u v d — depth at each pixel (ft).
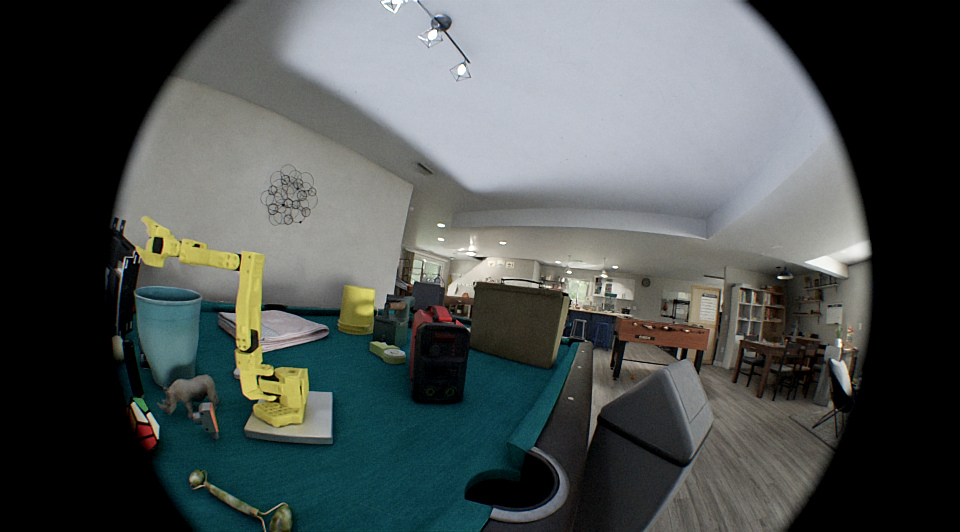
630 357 13.651
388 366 1.933
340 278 6.680
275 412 0.651
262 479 0.337
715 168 3.630
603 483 1.732
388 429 1.013
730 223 4.557
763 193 2.534
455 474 0.781
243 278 0.614
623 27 1.464
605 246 14.287
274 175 3.973
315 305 5.895
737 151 2.582
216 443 0.301
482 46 2.529
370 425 0.999
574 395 1.539
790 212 2.090
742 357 6.665
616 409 1.937
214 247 2.751
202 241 2.377
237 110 2.094
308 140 4.581
